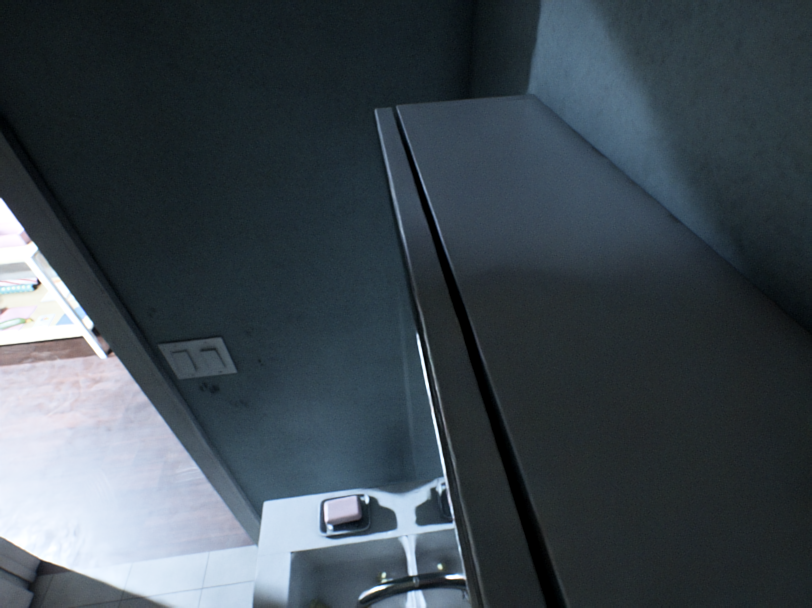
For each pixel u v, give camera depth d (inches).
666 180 9.43
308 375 39.75
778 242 7.00
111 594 65.14
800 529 4.58
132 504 75.26
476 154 12.04
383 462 52.06
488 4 19.68
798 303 6.79
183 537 70.84
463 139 12.88
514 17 16.84
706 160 8.28
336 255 31.30
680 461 5.19
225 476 48.47
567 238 8.80
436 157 12.00
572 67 12.87
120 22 20.81
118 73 22.20
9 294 106.94
